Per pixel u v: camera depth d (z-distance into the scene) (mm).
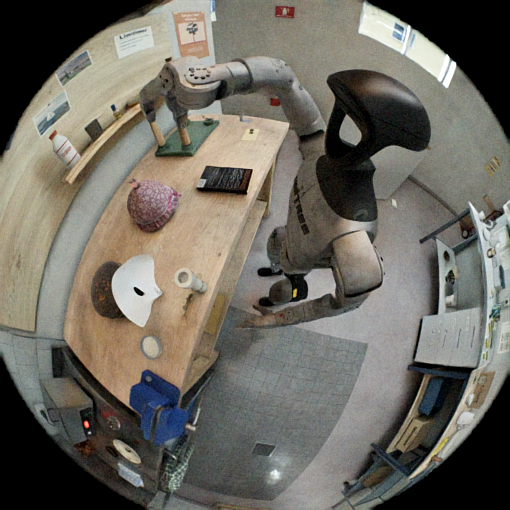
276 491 507
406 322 1188
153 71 335
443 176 1344
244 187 518
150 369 353
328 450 775
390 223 1537
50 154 159
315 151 295
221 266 456
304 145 298
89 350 343
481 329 344
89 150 272
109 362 342
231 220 502
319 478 579
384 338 1155
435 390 576
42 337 211
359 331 1190
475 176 803
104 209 530
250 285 1318
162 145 577
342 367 1095
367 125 103
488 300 352
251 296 1290
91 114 235
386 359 1086
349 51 638
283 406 996
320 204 250
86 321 378
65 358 288
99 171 427
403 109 73
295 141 1921
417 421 513
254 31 663
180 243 477
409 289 1295
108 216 516
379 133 103
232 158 595
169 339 388
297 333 1199
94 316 388
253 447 833
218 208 516
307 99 208
